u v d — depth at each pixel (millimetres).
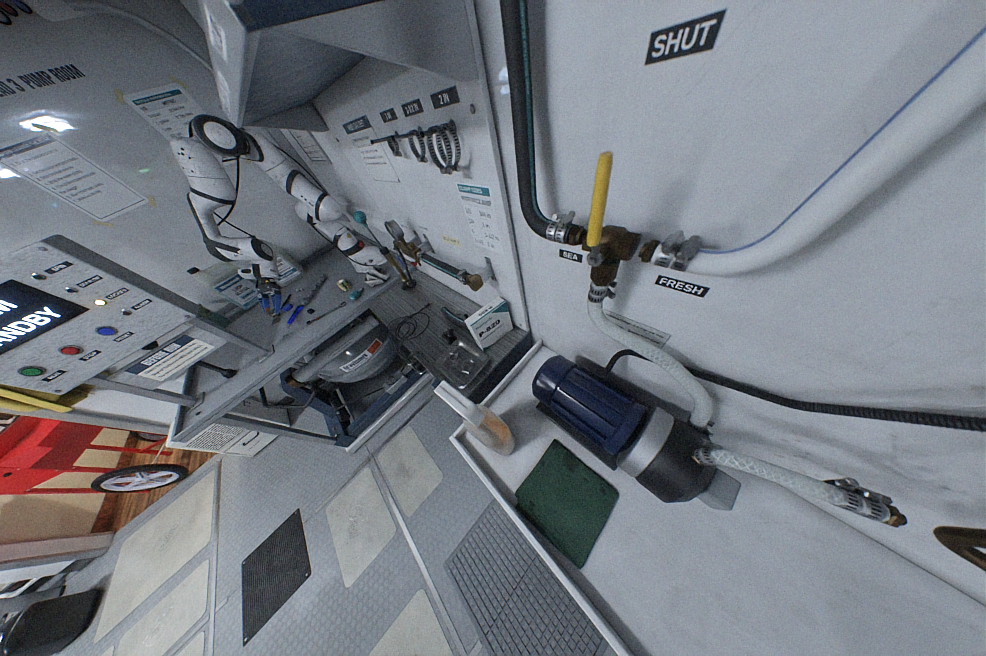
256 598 1164
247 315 1308
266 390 1786
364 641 974
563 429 497
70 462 1375
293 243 1487
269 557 1265
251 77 240
